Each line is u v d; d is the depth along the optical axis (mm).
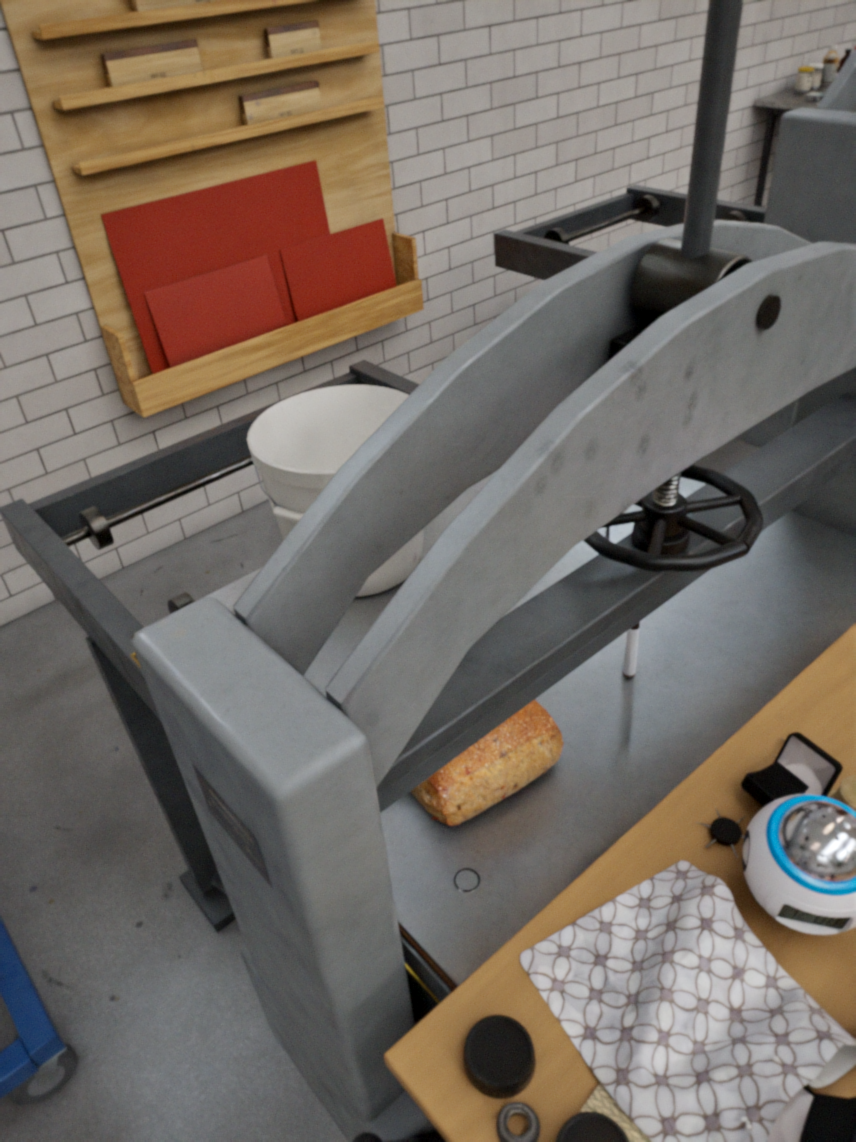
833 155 1831
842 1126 604
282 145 2568
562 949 773
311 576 757
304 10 2435
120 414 2621
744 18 3716
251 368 2687
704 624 1241
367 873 699
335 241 2794
